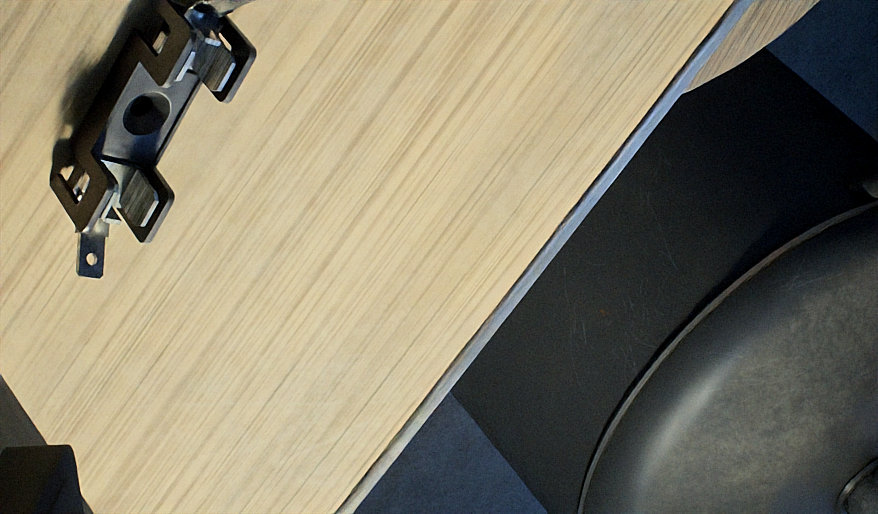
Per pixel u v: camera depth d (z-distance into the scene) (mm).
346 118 285
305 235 298
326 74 276
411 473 2118
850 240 1188
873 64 2099
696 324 1182
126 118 253
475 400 1383
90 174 251
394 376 338
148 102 257
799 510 1260
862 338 1197
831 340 1186
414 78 287
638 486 1212
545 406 1276
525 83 304
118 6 245
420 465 2117
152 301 287
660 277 1212
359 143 290
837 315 1182
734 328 1170
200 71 251
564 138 319
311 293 308
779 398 1189
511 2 288
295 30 266
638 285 1220
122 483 313
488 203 319
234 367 310
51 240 266
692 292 1195
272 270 299
